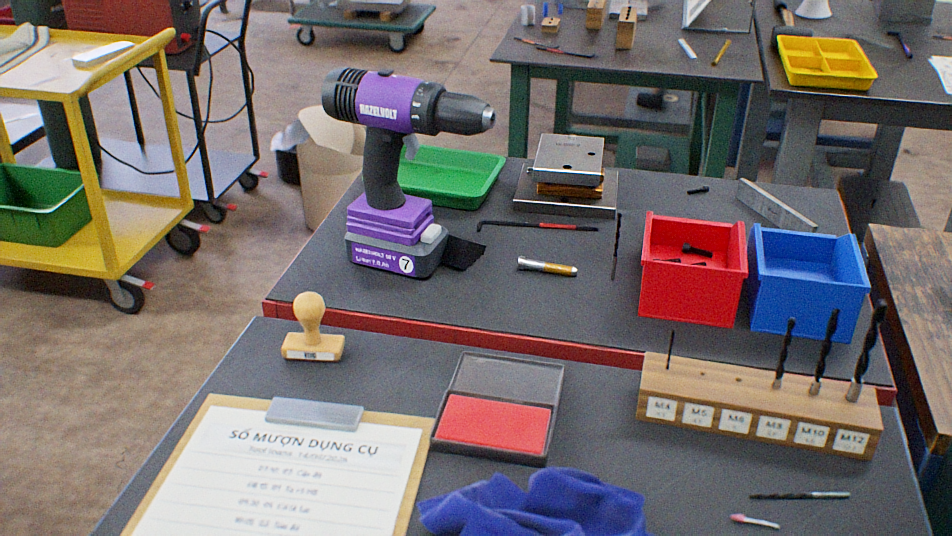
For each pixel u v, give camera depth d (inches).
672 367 33.30
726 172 141.48
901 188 121.31
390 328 39.01
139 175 128.05
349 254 42.04
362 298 39.95
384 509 28.93
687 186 49.86
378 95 37.38
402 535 28.12
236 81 175.70
